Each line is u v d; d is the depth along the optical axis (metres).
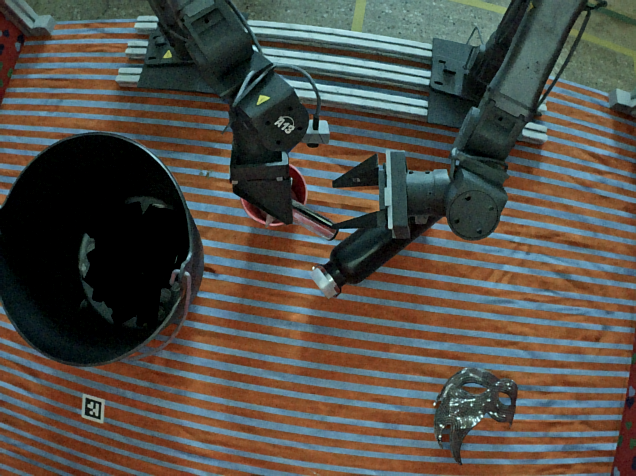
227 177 0.826
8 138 0.840
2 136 0.841
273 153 0.583
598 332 0.784
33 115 0.848
